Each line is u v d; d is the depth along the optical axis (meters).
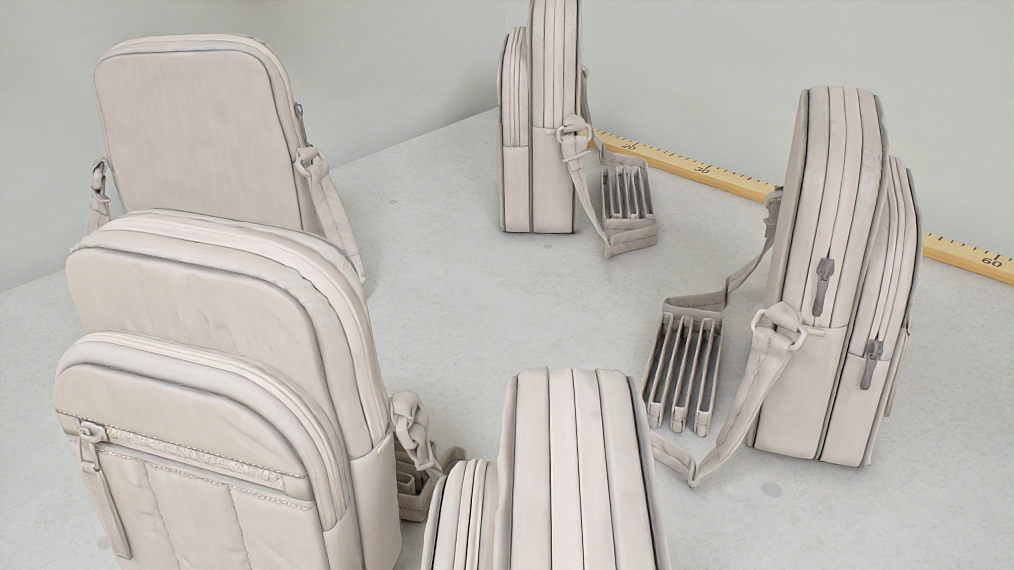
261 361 0.356
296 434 0.343
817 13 0.795
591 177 0.911
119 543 0.420
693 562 0.470
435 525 0.280
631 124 1.013
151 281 0.355
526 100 0.719
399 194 0.886
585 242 0.788
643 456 0.245
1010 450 0.540
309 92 0.920
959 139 0.749
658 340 0.635
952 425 0.561
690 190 0.878
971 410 0.574
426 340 0.659
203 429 0.352
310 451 0.347
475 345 0.652
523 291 0.717
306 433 0.347
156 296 0.359
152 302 0.362
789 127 0.864
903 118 0.777
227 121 0.643
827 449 0.513
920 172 0.786
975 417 0.567
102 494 0.402
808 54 0.818
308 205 0.703
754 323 0.467
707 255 0.762
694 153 0.963
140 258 0.353
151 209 0.386
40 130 0.735
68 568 0.477
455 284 0.729
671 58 0.933
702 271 0.738
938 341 0.642
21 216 0.750
